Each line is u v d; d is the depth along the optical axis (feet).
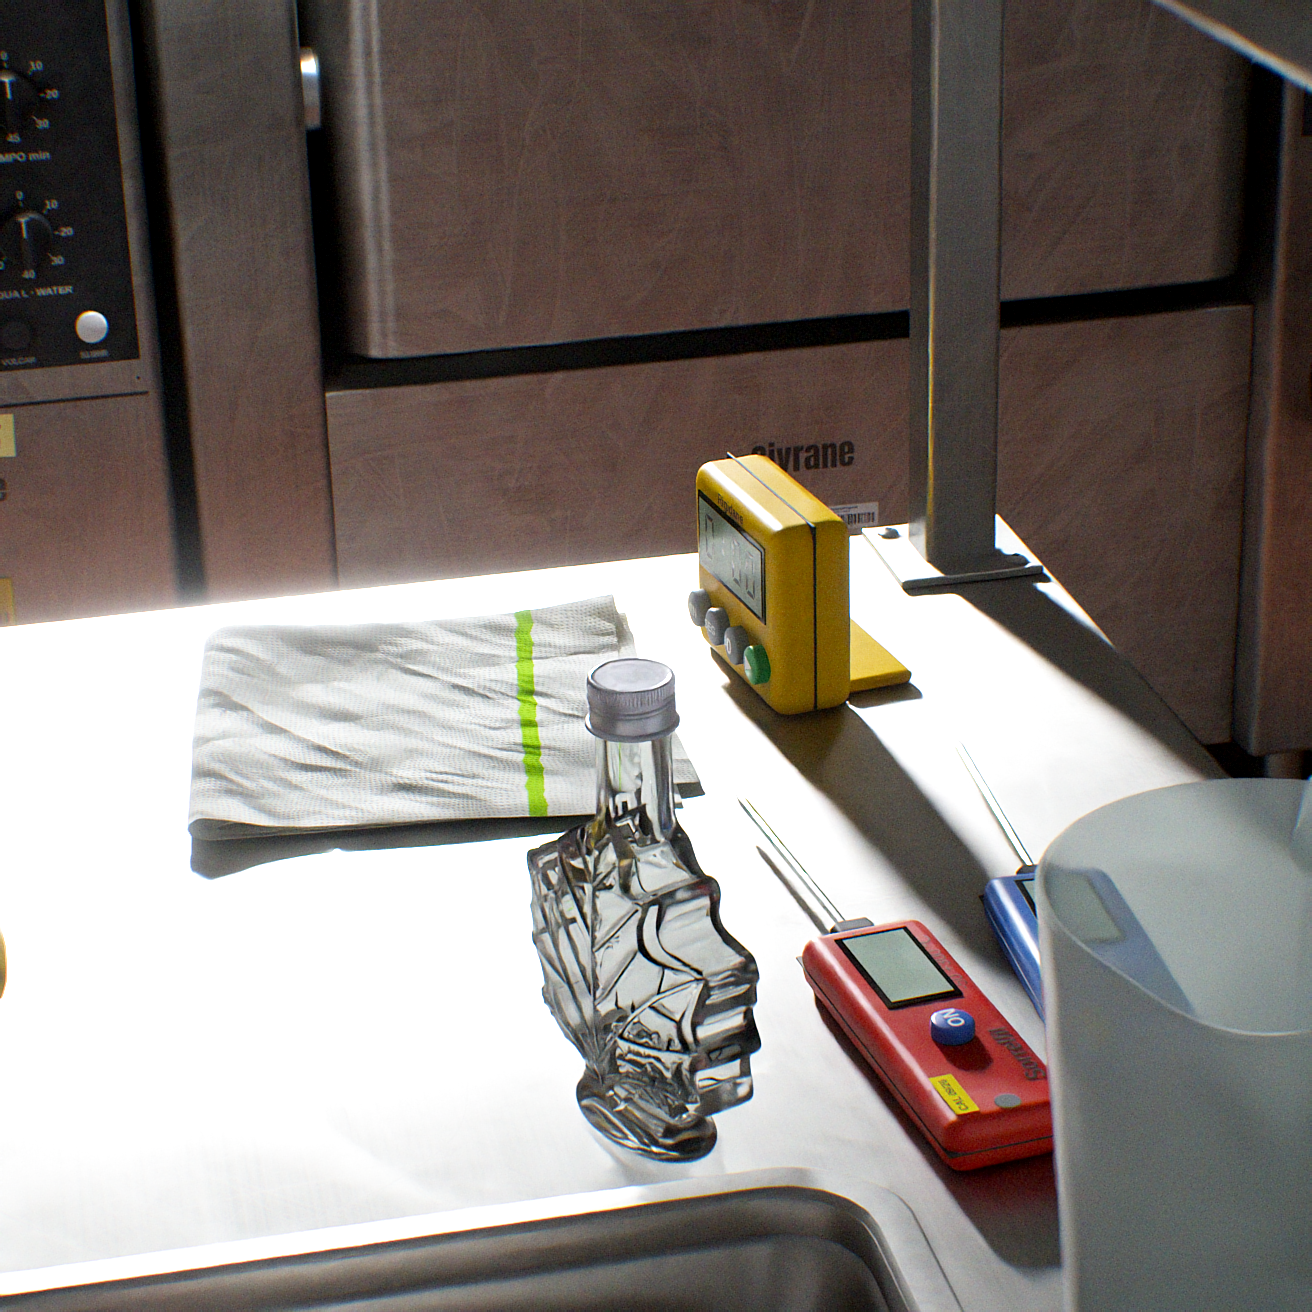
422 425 8.386
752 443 8.616
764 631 3.757
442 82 7.896
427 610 4.119
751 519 3.745
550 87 7.961
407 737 3.726
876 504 8.770
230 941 3.315
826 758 3.682
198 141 7.820
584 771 3.634
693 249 8.217
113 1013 3.184
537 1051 3.095
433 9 7.818
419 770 3.643
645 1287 2.619
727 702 3.832
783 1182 2.640
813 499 3.774
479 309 8.154
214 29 7.719
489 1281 2.593
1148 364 8.783
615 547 8.650
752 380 8.542
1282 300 8.651
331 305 8.273
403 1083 3.047
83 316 7.972
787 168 8.185
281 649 3.953
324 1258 2.564
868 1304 2.560
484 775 3.627
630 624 4.059
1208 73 8.335
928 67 3.926
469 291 8.129
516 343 8.214
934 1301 2.481
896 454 8.724
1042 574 4.176
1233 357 8.832
